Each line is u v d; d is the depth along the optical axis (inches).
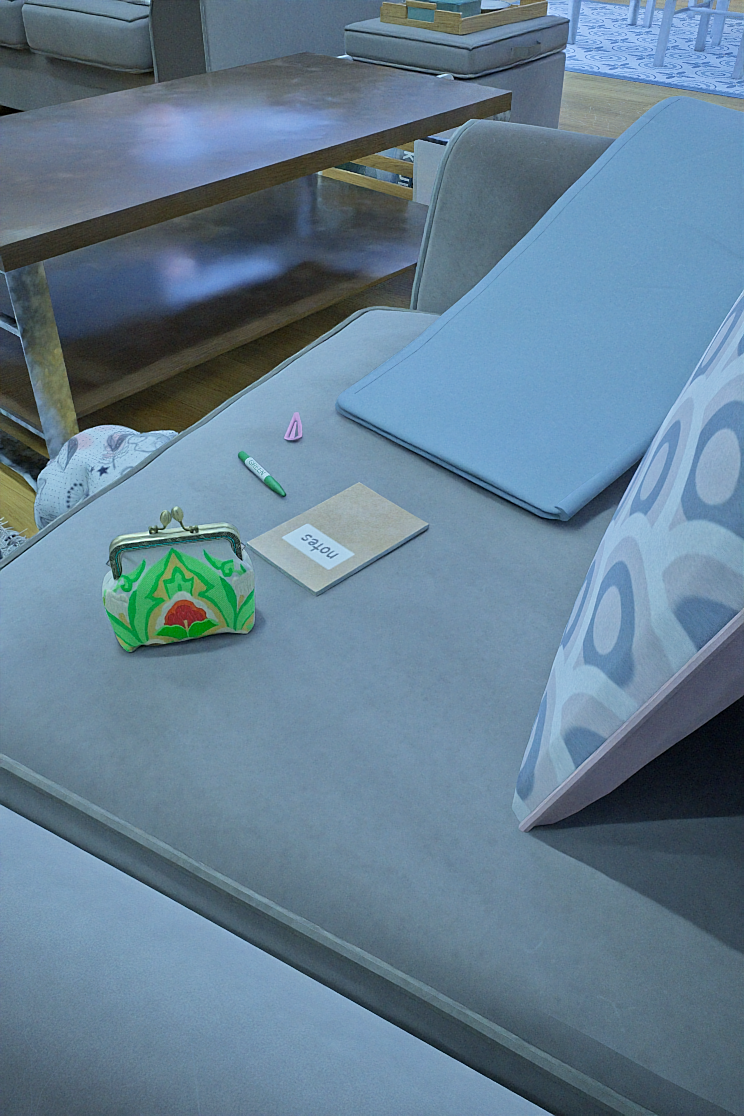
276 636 25.80
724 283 34.75
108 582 24.58
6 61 126.26
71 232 52.85
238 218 85.94
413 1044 12.89
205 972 12.59
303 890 20.21
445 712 23.66
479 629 26.06
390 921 19.55
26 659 25.37
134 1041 11.40
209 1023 11.79
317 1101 11.02
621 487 31.51
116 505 31.13
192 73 106.21
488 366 34.91
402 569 28.16
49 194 56.71
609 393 33.03
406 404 33.77
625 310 35.38
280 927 20.29
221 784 22.04
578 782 19.44
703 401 17.15
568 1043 17.62
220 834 21.17
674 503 16.90
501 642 25.65
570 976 18.32
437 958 19.00
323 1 113.90
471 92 77.55
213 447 33.85
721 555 15.55
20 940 12.55
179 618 24.75
